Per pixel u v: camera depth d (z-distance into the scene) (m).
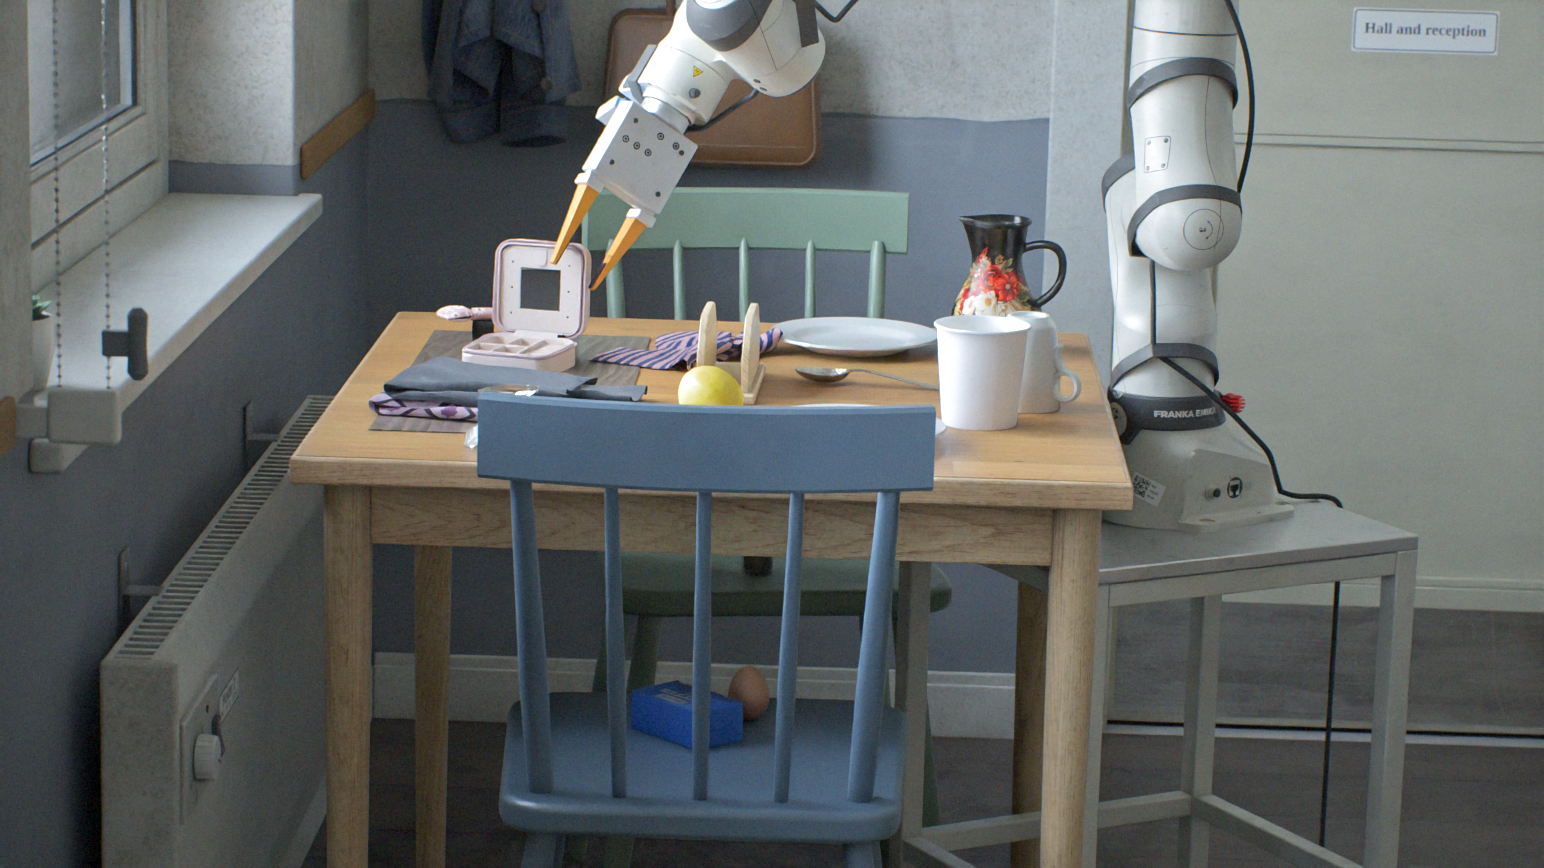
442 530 3.582
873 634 3.371
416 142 5.128
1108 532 3.957
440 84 4.963
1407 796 5.056
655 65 4.010
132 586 3.518
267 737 3.795
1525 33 5.130
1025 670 4.311
